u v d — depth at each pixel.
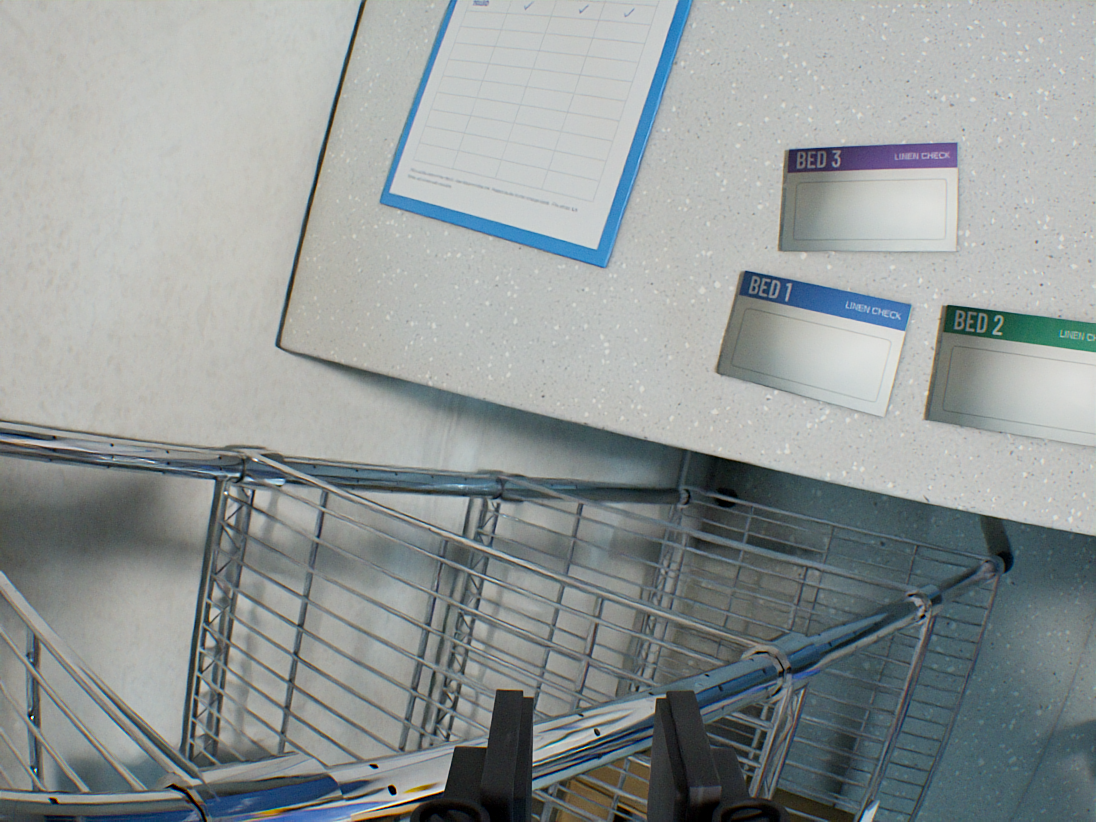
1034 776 1.054
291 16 0.779
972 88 0.470
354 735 0.956
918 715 1.209
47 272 0.638
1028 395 0.426
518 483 0.992
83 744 0.685
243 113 0.759
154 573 0.743
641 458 1.339
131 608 0.726
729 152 0.562
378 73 0.781
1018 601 1.154
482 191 0.676
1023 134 0.448
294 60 0.790
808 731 1.311
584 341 0.604
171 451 0.685
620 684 1.398
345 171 0.783
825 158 0.520
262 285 0.801
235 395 0.793
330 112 0.831
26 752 0.634
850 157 0.510
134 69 0.670
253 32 0.752
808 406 0.505
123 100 0.667
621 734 0.317
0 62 0.575
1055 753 1.043
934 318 0.468
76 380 0.669
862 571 1.317
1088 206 0.420
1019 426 0.426
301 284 0.793
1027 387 0.427
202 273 0.751
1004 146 0.455
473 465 1.054
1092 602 1.077
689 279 0.565
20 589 0.638
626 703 0.336
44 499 0.654
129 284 0.698
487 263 0.666
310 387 0.858
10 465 0.628
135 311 0.705
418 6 0.766
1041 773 1.047
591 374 0.597
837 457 0.489
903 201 0.486
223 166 0.752
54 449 0.599
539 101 0.658
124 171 0.679
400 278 0.718
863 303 0.492
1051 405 0.417
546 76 0.658
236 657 0.821
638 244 0.592
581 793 1.112
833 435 0.493
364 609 0.948
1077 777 0.998
